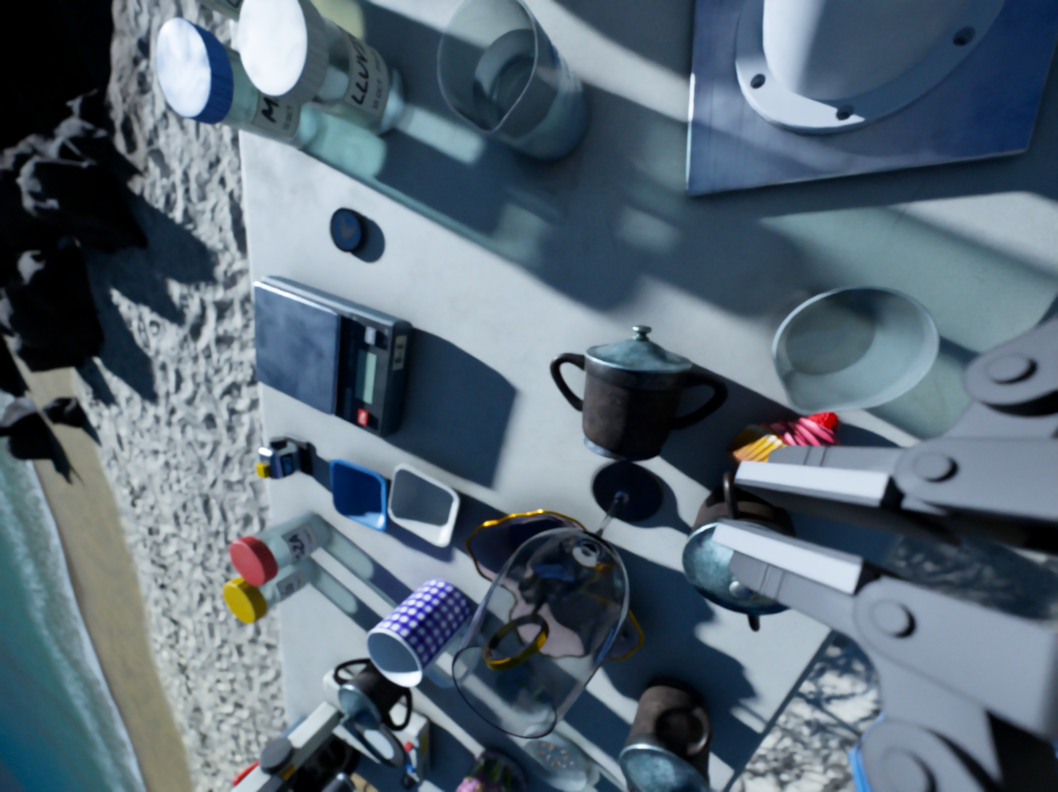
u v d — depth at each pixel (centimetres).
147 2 144.7
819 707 116.8
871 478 7.3
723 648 39.7
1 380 412.7
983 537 6.8
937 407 27.7
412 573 56.2
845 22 17.4
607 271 34.0
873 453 7.9
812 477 8.4
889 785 5.1
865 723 112.4
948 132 23.1
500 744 59.1
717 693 41.4
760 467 9.7
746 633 38.2
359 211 42.6
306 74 29.3
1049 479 5.2
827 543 33.0
